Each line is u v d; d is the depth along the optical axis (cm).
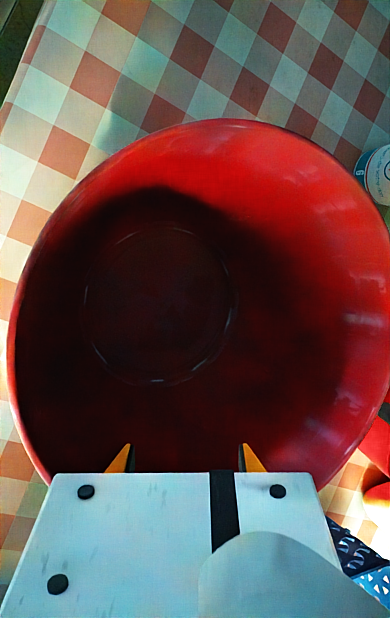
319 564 10.2
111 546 15.9
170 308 45.8
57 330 39.1
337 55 49.1
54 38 38.3
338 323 42.4
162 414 44.8
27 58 38.1
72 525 16.7
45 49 38.2
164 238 44.4
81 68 39.5
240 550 10.0
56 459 31.0
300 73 47.8
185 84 43.3
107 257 42.5
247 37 44.9
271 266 45.6
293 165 35.0
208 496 18.0
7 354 26.5
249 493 18.1
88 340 42.9
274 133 31.0
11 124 38.2
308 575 9.6
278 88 47.1
